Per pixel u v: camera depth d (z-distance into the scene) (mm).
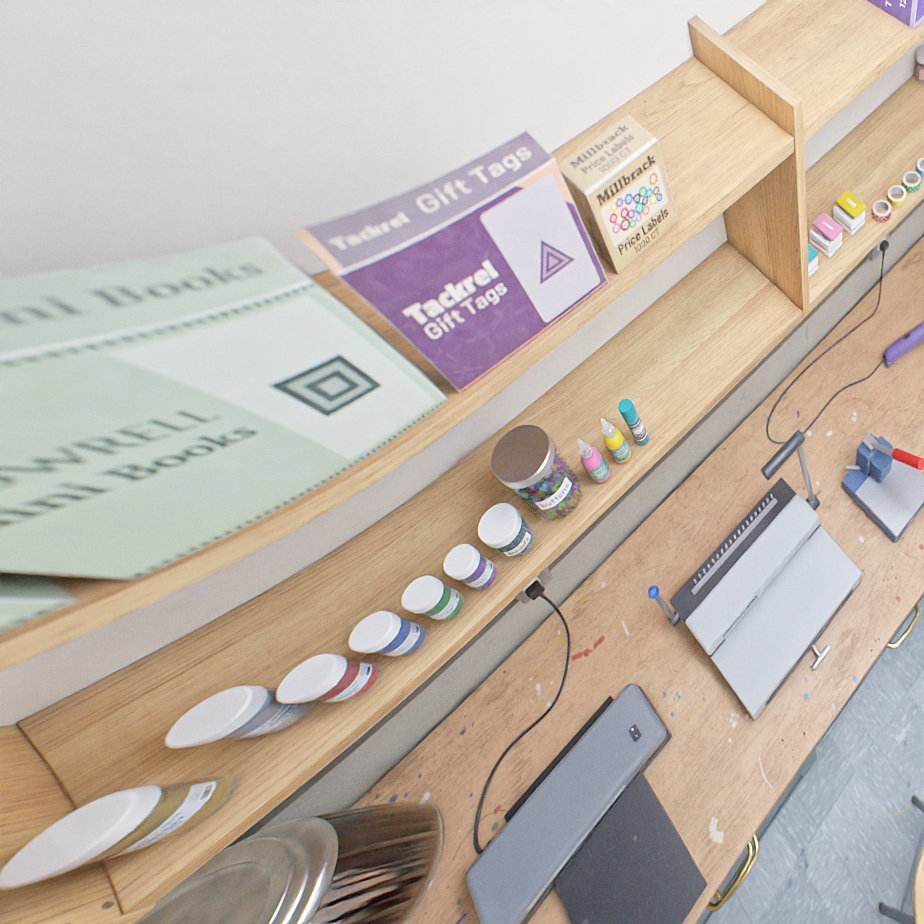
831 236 1118
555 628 1390
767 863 1931
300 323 519
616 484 948
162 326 487
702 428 1505
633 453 972
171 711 842
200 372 508
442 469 961
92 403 496
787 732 1281
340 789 1245
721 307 1105
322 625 869
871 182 1244
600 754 1196
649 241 725
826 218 1138
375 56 659
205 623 884
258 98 637
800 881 1910
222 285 503
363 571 898
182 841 788
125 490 531
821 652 1350
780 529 1360
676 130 829
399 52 667
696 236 1112
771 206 972
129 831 744
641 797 1207
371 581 891
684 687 1325
